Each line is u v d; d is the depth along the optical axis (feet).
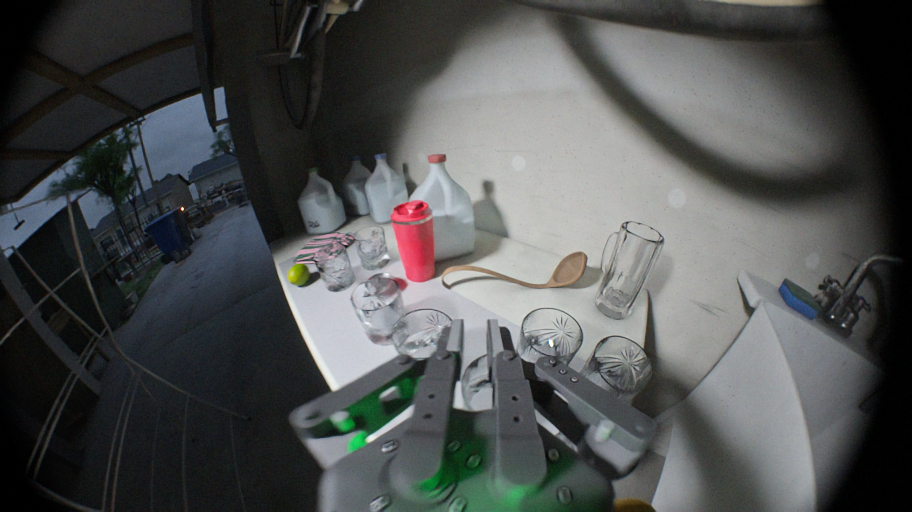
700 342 1.013
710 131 0.587
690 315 1.070
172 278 6.979
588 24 0.785
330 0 0.886
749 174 0.459
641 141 0.996
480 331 1.218
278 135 4.397
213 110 1.837
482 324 1.262
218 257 8.383
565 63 1.080
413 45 1.835
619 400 0.179
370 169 3.649
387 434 0.189
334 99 3.533
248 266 7.175
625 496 1.185
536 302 1.370
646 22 0.216
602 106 1.078
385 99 2.579
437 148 2.383
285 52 1.149
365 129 3.229
